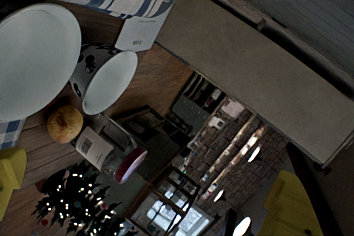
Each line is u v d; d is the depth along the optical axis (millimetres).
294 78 1578
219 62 1705
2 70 174
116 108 3079
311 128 1599
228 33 1652
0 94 163
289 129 1644
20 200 2333
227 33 1653
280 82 1610
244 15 1579
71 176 2022
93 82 303
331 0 667
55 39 180
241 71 1672
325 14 793
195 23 1703
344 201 2817
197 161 6548
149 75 3325
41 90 184
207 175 6408
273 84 1626
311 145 1617
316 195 3143
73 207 2137
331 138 1570
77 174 2115
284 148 5848
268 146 5952
